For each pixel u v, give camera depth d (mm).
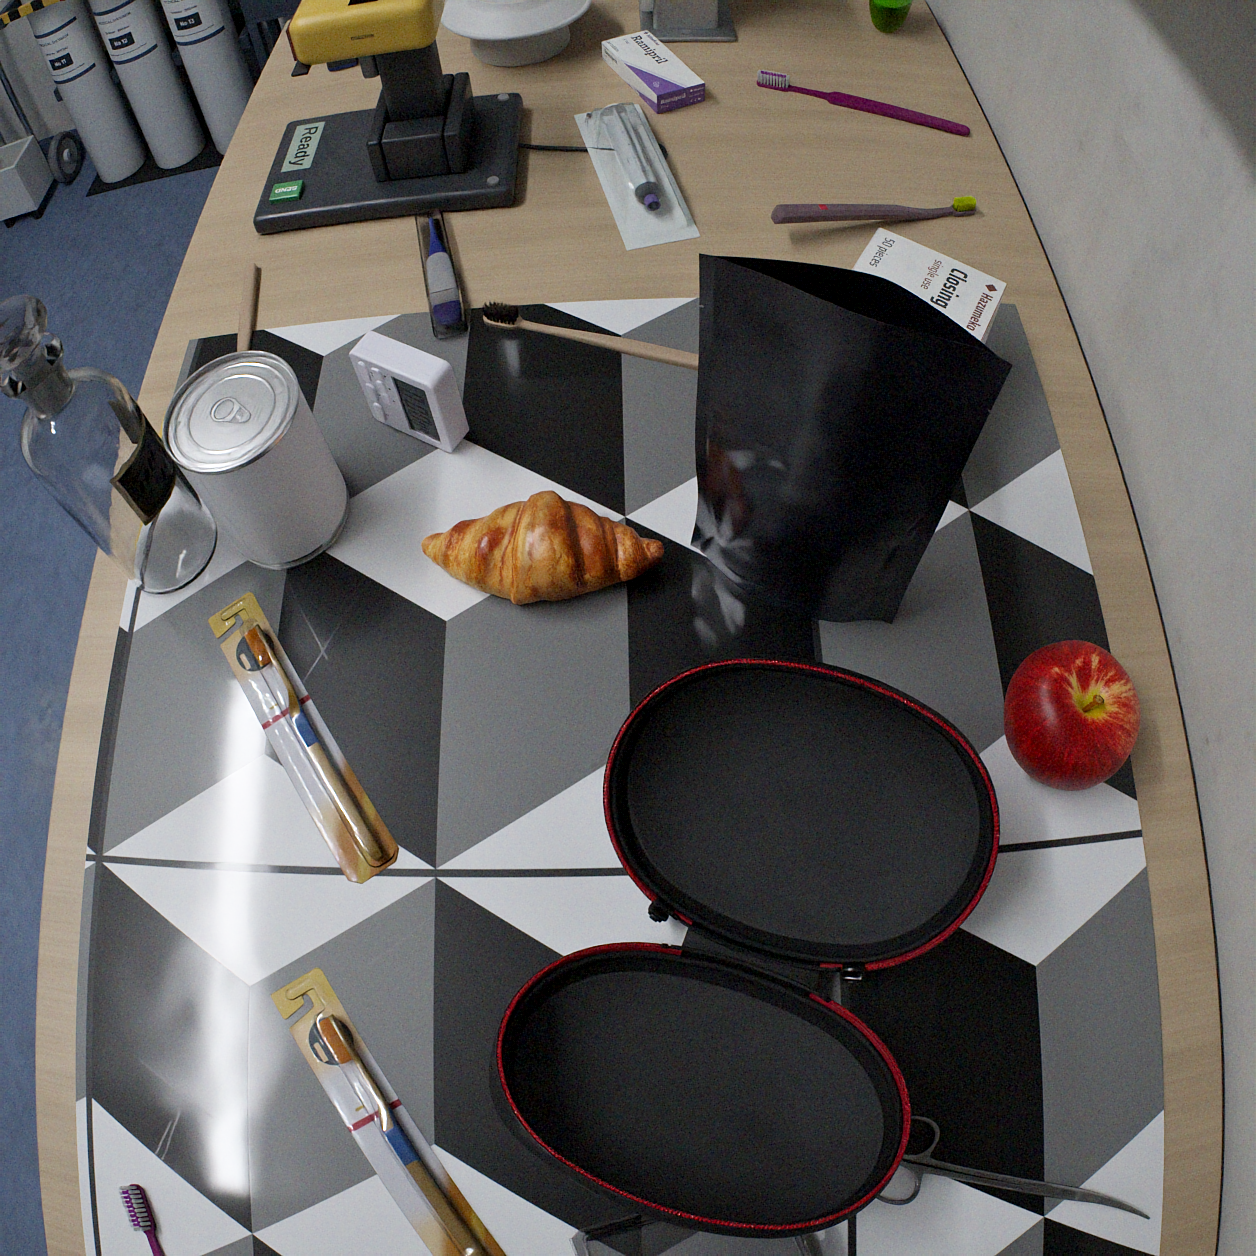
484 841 506
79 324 1846
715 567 566
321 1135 442
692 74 740
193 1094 449
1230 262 434
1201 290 471
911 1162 427
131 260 1918
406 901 494
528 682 542
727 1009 459
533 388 624
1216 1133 415
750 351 401
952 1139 430
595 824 508
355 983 476
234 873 501
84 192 2058
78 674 556
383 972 478
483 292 665
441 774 522
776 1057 446
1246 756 459
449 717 535
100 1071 452
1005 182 708
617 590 563
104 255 1937
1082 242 624
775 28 807
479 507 589
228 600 570
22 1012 1261
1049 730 456
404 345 555
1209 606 501
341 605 565
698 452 486
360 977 477
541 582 533
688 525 578
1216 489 485
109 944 484
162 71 1791
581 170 718
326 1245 416
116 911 492
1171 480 539
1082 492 583
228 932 487
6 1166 1146
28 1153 1161
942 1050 451
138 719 540
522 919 488
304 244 699
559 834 506
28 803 1408
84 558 1595
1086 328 640
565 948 482
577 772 520
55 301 1888
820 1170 394
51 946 484
